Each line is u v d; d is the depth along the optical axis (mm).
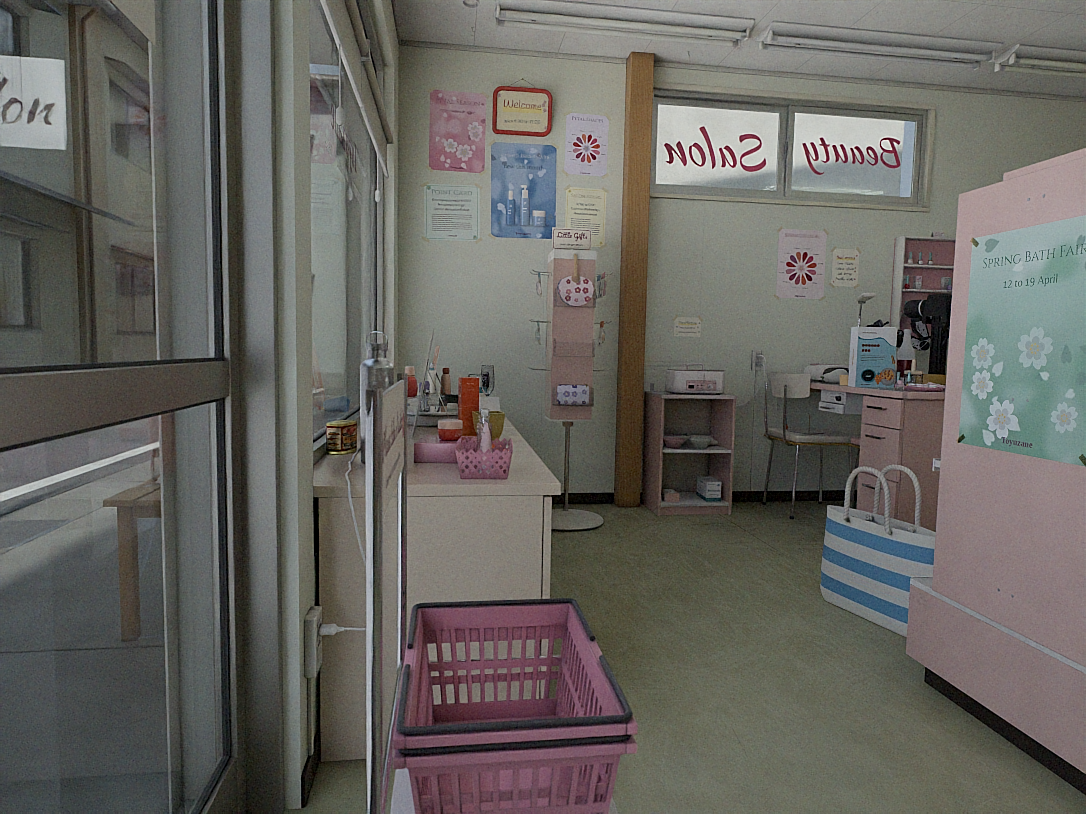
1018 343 1561
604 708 833
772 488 4231
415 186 3774
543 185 3872
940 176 4215
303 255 1330
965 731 1675
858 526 2395
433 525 1490
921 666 2021
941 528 1801
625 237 3862
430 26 3532
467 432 2257
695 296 4057
